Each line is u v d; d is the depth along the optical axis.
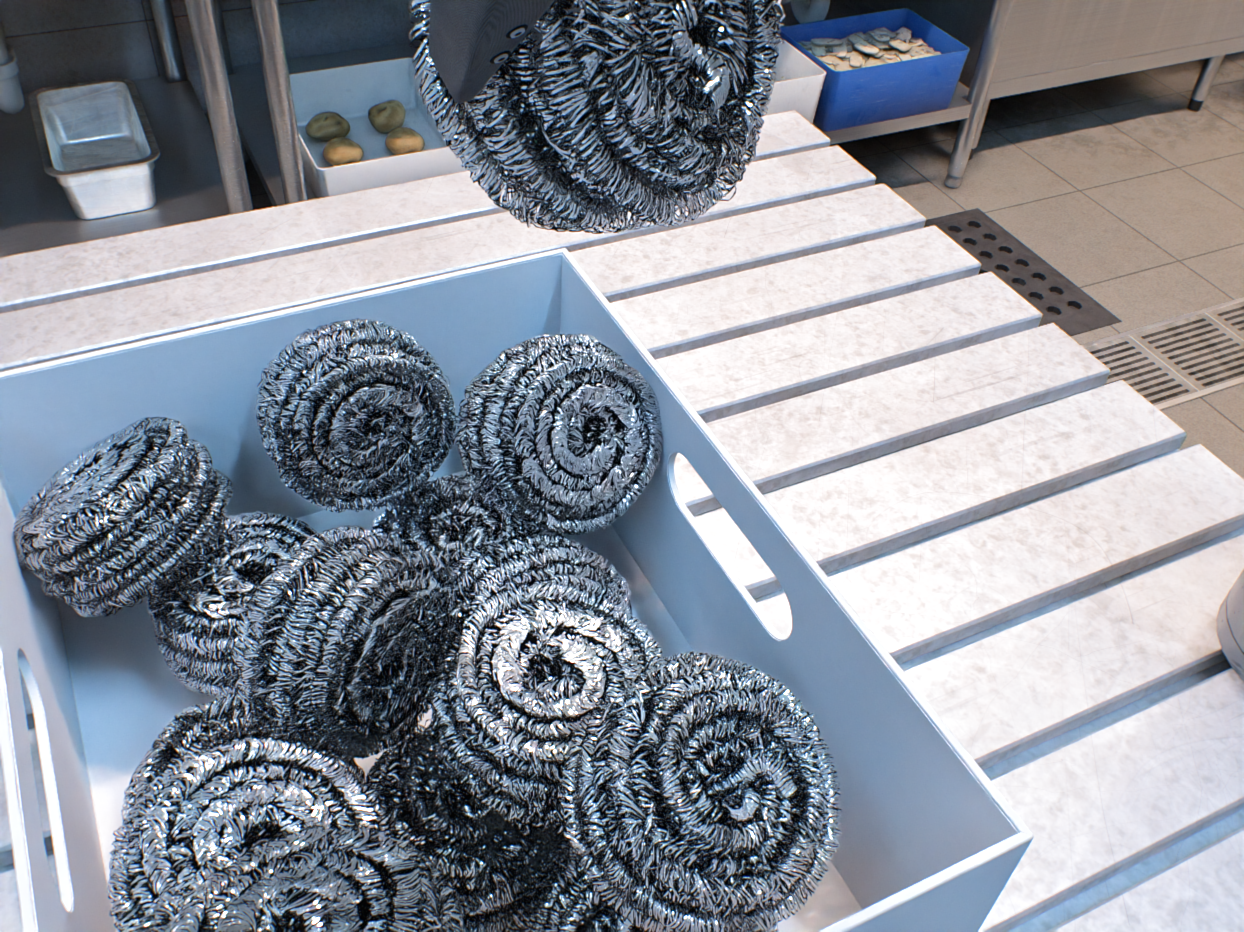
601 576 0.446
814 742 0.340
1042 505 0.590
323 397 0.459
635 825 0.309
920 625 0.528
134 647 0.492
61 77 2.249
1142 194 2.567
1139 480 0.607
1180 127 2.820
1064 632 0.529
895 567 0.553
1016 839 0.318
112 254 0.708
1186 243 2.424
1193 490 0.604
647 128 0.214
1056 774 0.474
